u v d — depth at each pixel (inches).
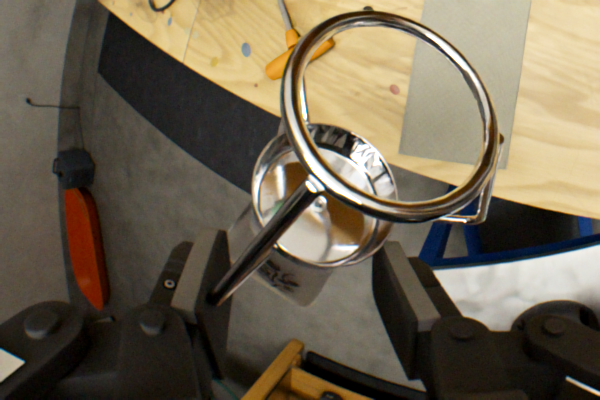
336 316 42.38
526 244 36.06
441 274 18.27
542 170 16.64
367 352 41.01
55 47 37.42
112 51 48.18
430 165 16.46
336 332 41.53
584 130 17.12
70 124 41.27
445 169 16.45
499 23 17.90
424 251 21.13
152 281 37.74
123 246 38.41
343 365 39.41
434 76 17.22
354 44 17.47
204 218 43.90
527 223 36.60
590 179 16.62
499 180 16.46
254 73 16.83
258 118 48.67
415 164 16.43
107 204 40.24
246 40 17.16
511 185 16.43
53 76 36.58
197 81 49.01
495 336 2.17
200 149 46.56
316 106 16.72
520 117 17.13
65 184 30.94
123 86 47.02
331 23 2.04
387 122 16.78
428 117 16.80
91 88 45.84
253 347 38.03
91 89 45.79
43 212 26.09
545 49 17.85
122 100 46.54
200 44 16.92
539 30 18.02
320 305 42.62
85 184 37.48
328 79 17.04
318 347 40.22
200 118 47.72
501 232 36.27
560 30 18.07
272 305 41.46
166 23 16.99
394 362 40.90
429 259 19.86
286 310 41.57
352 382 38.57
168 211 43.01
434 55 17.42
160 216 42.41
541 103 17.31
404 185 48.34
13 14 24.29
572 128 17.12
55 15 37.05
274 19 17.49
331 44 16.71
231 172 46.32
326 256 3.09
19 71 25.92
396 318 2.35
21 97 25.92
